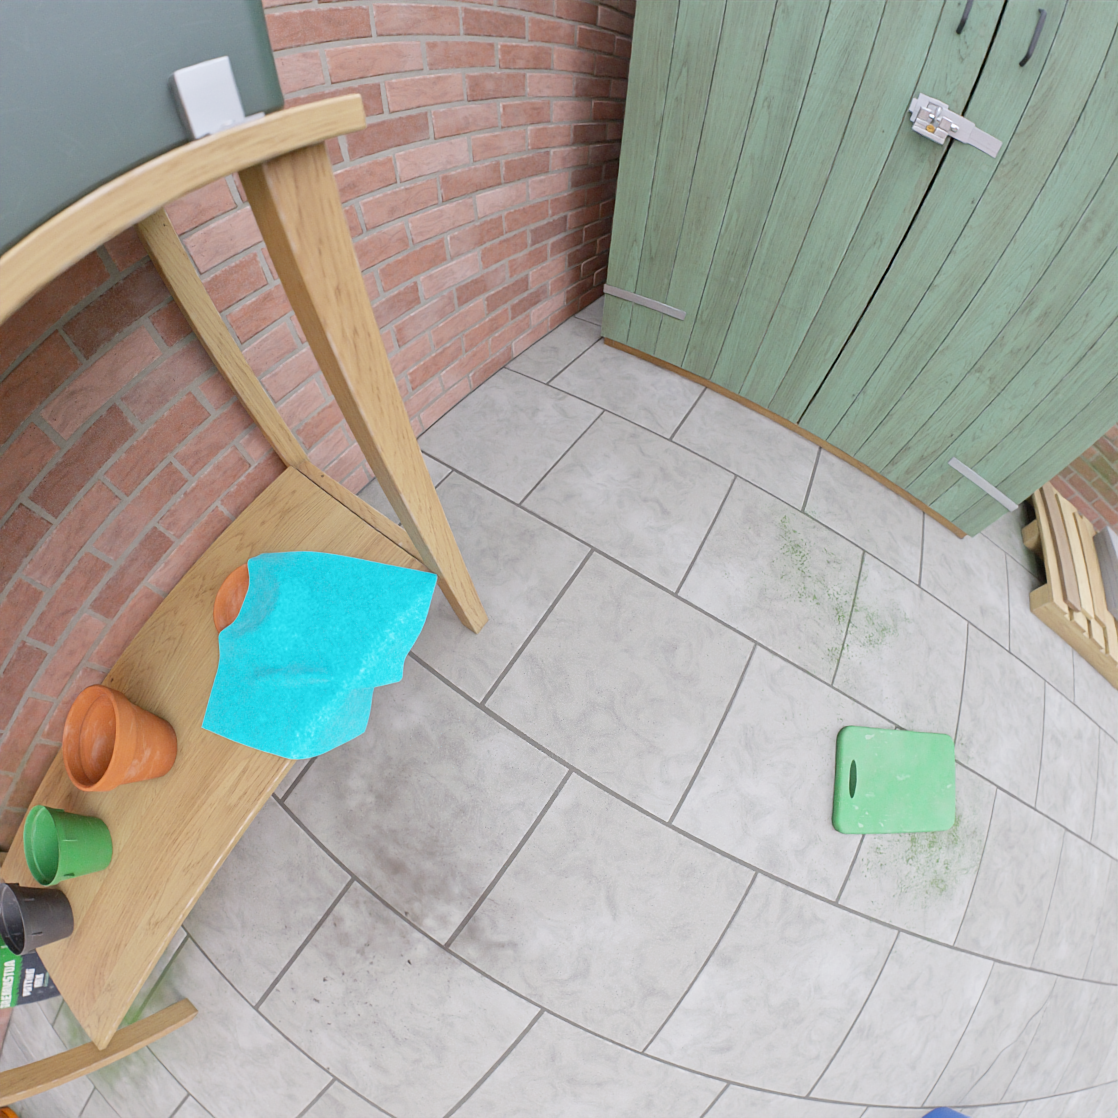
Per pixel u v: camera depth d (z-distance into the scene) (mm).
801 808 691
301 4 213
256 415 595
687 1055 433
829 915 569
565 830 676
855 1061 369
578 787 718
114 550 479
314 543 630
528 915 590
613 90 828
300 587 578
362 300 241
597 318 1506
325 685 516
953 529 1062
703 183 771
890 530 1056
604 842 666
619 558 968
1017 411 674
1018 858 555
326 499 676
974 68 227
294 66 291
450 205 735
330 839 628
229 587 562
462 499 1034
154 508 530
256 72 93
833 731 770
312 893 566
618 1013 489
